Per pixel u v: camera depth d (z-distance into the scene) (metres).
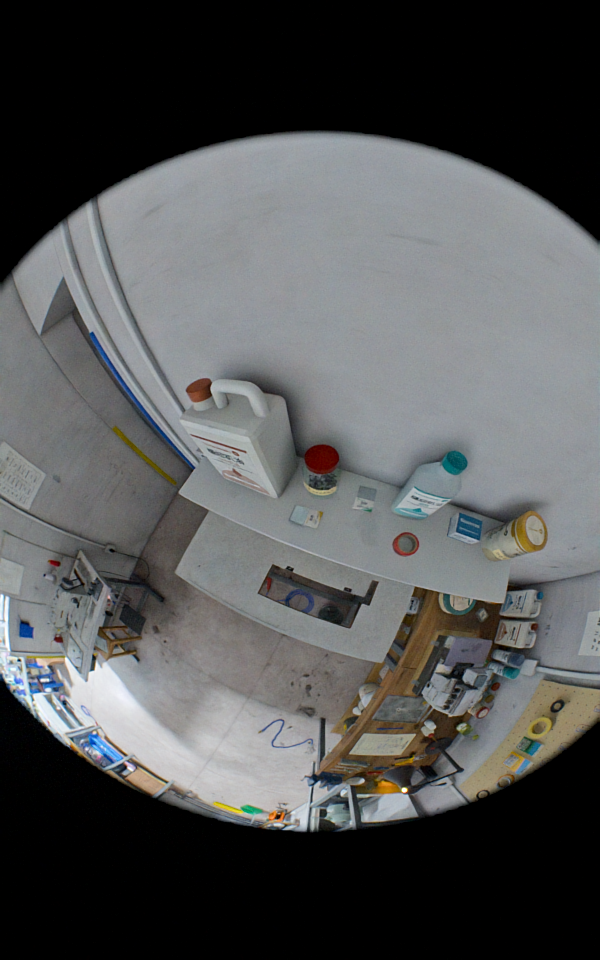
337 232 0.086
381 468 0.405
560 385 0.115
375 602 0.887
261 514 0.414
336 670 1.205
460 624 0.732
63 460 0.768
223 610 1.474
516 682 0.357
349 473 0.458
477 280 0.084
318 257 0.117
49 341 0.326
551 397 0.134
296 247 0.109
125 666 0.975
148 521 1.738
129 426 1.243
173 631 1.319
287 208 0.062
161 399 0.470
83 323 0.483
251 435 0.252
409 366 0.204
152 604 1.434
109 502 1.249
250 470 0.334
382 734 0.420
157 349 0.293
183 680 1.045
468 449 0.269
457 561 0.349
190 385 0.258
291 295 0.166
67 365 0.544
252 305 0.187
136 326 0.235
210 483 0.453
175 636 1.295
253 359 0.272
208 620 1.416
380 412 0.285
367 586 0.931
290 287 0.157
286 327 0.209
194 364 0.313
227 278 0.152
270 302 0.180
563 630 0.333
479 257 0.062
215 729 0.742
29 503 0.518
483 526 0.381
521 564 0.544
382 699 0.561
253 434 0.253
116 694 0.680
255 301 0.181
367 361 0.220
